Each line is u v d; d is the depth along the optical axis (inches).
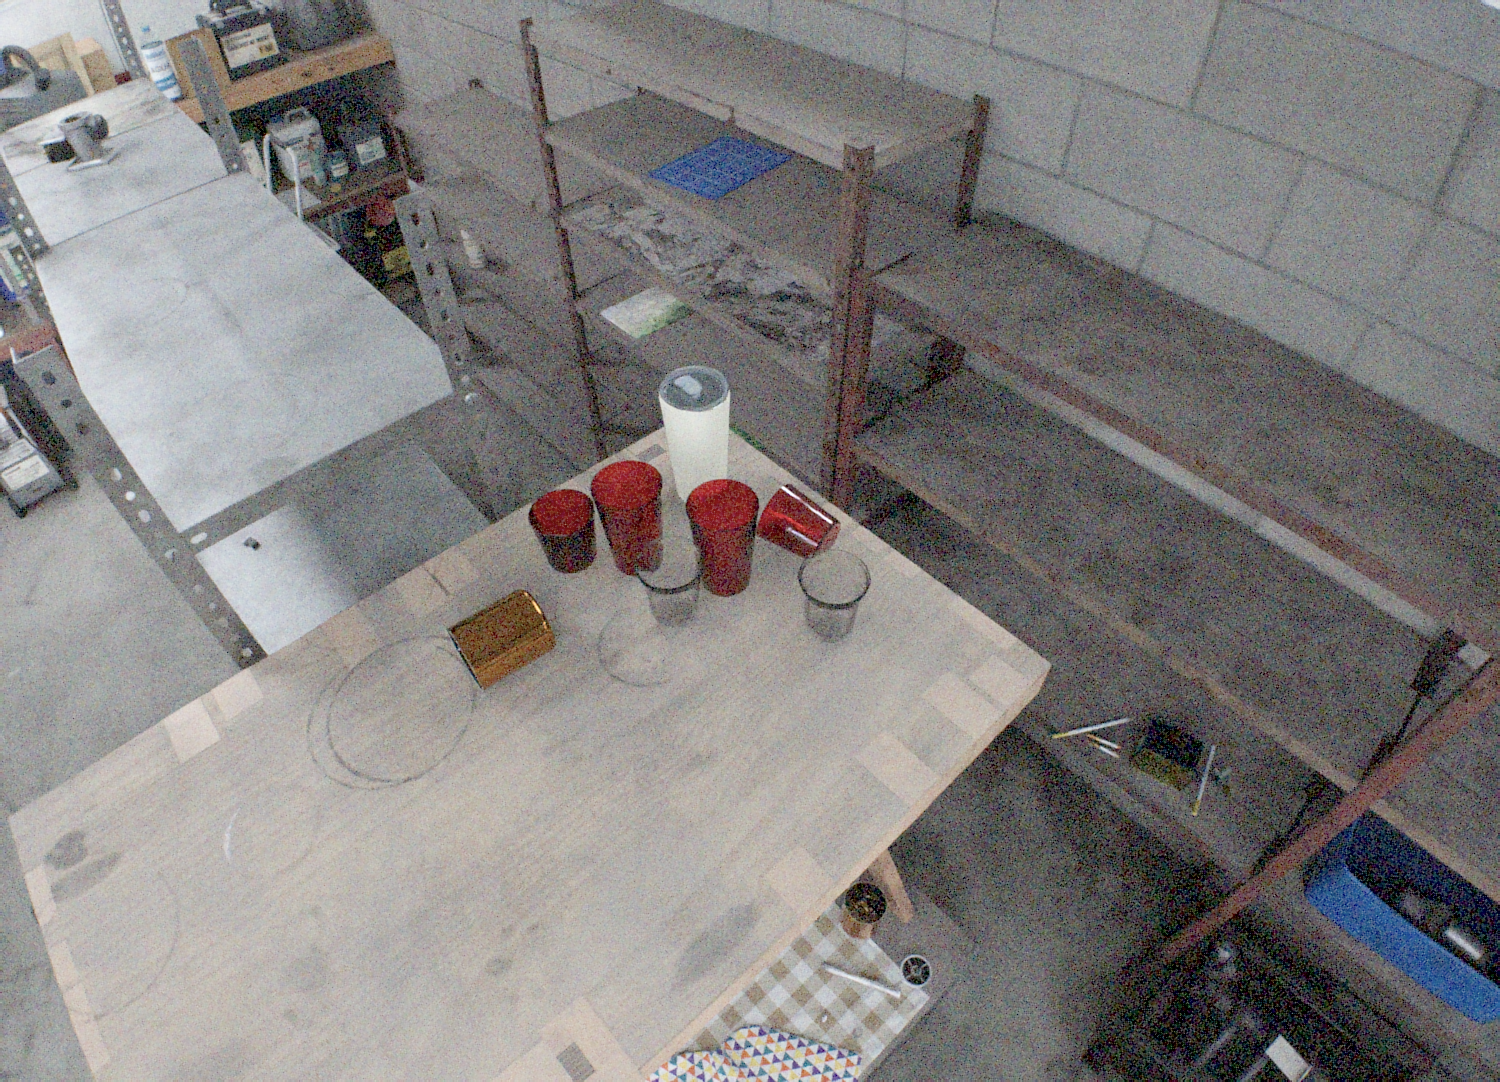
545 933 29.22
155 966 27.76
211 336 41.75
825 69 69.46
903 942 60.80
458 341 36.70
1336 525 43.96
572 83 105.46
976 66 62.89
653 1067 27.59
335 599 47.68
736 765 33.72
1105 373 53.09
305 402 37.75
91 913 28.90
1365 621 58.69
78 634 114.67
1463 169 42.17
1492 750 51.02
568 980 28.13
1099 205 61.48
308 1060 25.99
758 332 77.34
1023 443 72.04
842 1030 56.64
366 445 36.38
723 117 64.68
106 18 123.93
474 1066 26.14
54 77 79.31
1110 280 60.92
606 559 41.23
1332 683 55.14
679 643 37.79
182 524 32.49
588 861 31.05
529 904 29.92
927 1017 72.98
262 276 45.76
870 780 33.25
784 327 77.83
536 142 107.74
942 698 35.78
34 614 117.05
